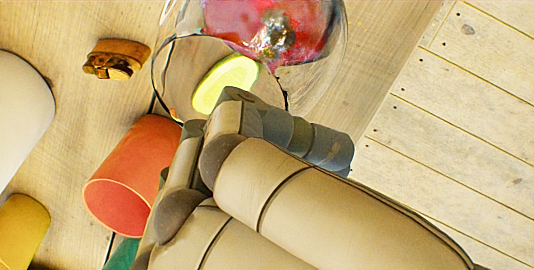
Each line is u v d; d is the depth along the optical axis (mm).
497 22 1496
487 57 1556
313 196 189
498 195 1781
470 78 1602
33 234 970
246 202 194
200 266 198
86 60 801
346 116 740
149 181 759
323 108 742
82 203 964
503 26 1497
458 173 1778
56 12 771
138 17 742
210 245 198
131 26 752
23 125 805
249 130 212
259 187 193
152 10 731
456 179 1791
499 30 1506
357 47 685
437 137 1730
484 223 1852
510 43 1517
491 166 1733
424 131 1732
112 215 804
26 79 817
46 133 899
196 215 204
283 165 195
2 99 790
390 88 703
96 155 894
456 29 1538
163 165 780
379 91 708
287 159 197
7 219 959
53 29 787
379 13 655
